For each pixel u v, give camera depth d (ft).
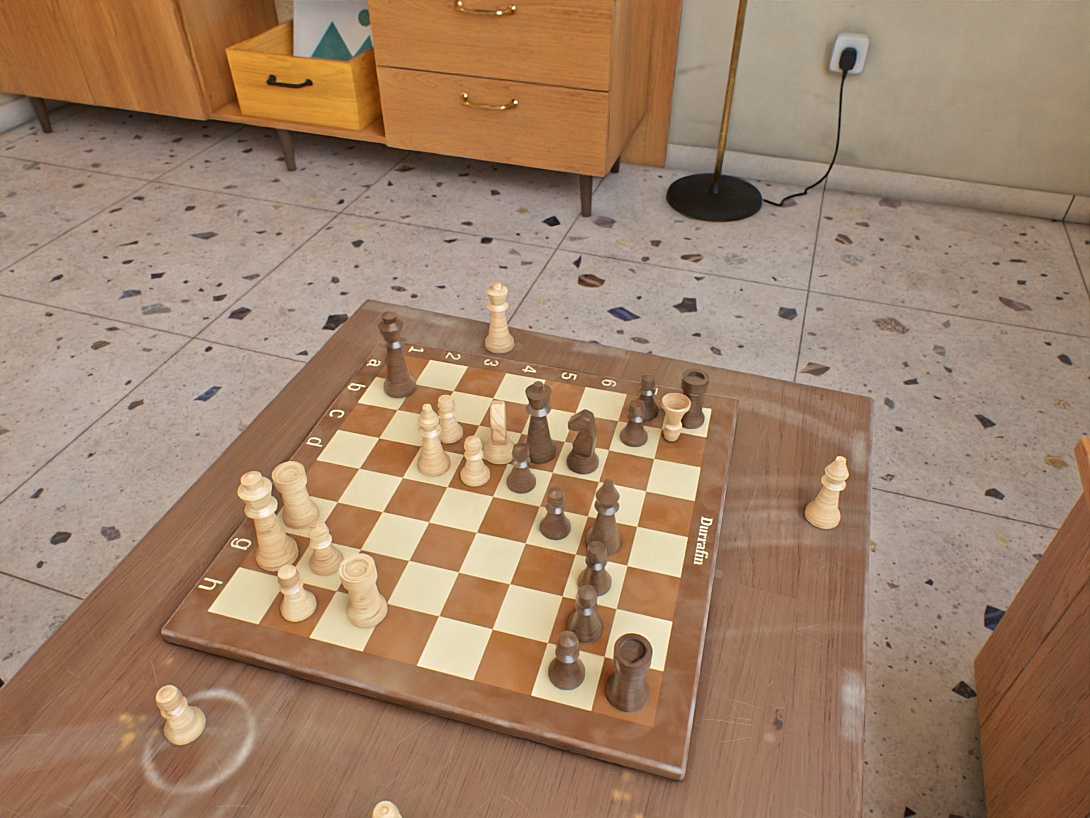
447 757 1.624
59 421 4.701
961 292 5.816
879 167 6.913
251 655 1.748
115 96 7.298
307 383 2.566
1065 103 6.170
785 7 6.379
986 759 2.870
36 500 4.213
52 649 1.815
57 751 1.633
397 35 6.054
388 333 2.282
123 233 6.488
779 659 1.799
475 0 5.700
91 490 4.270
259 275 5.983
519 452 2.048
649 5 6.463
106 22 6.828
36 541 3.998
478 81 6.075
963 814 2.990
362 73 6.681
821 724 1.680
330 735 1.660
